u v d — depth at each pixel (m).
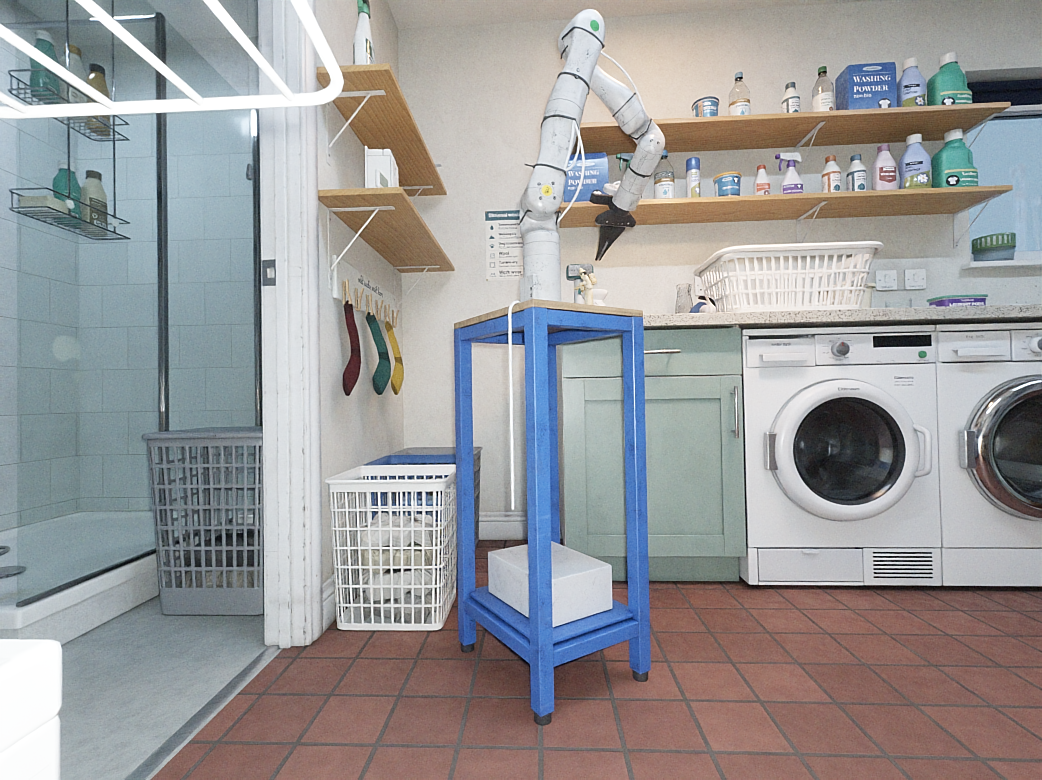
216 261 2.343
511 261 2.276
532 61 2.285
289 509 1.308
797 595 1.580
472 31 2.302
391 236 1.768
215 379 2.335
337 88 0.342
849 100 2.044
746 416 1.638
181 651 1.292
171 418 2.343
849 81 2.045
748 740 0.926
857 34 2.210
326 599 1.412
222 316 2.337
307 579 1.314
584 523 1.666
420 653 1.259
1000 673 1.134
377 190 1.399
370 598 1.410
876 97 2.036
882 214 2.165
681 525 1.657
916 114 1.970
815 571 1.621
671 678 1.130
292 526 1.312
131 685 1.142
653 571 1.721
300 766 0.880
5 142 2.062
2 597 1.386
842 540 1.616
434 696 1.077
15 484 2.075
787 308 1.663
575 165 2.090
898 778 0.832
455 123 2.300
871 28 2.207
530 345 0.989
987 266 2.121
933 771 0.846
